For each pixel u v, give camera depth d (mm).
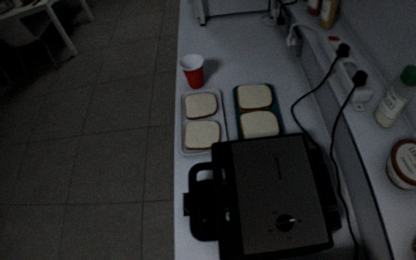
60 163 1804
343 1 755
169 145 1787
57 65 2575
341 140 618
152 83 2170
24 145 1959
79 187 1668
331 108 659
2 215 1585
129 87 2180
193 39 1035
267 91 786
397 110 478
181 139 741
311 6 799
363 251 511
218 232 495
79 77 2374
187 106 806
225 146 605
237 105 797
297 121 738
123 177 1681
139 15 2927
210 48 986
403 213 424
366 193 501
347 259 510
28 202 1632
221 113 782
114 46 2596
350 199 585
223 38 1015
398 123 542
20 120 2151
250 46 967
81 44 2743
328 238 455
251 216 501
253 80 859
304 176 535
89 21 3067
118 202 1579
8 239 1471
